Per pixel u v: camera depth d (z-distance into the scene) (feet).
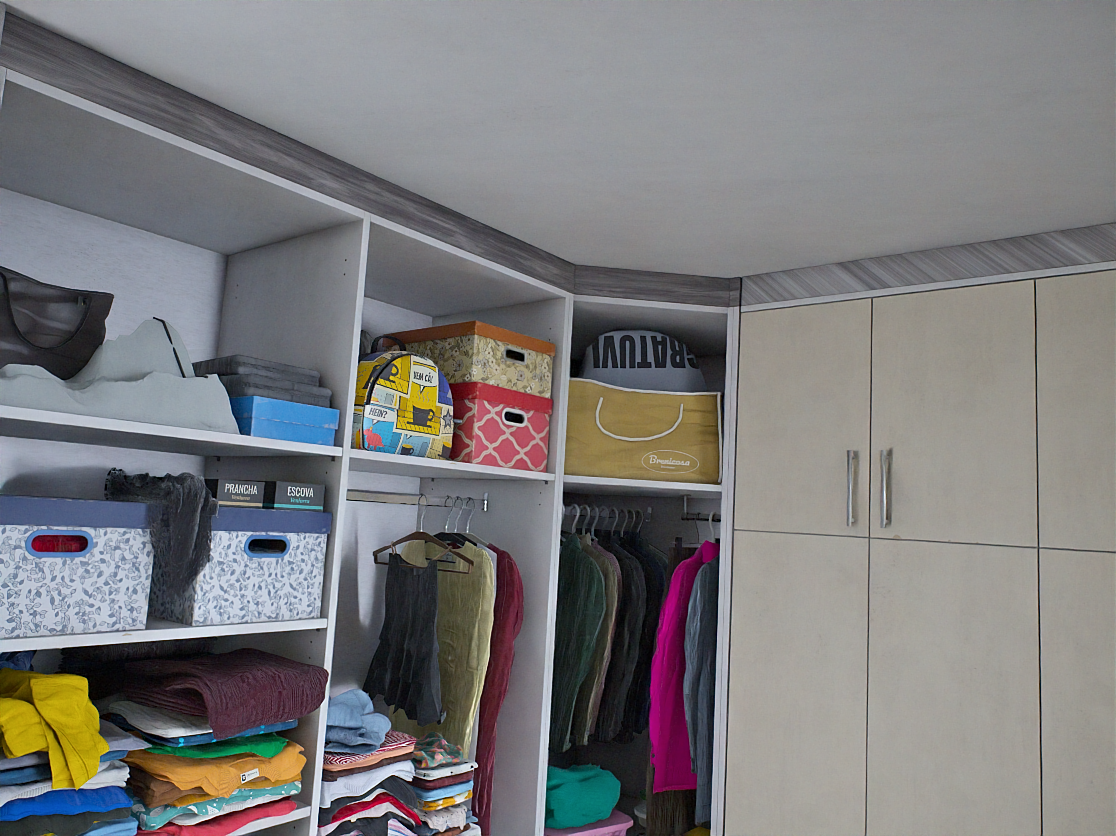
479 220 6.917
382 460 6.065
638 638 8.697
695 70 4.453
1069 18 3.833
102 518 4.578
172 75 4.830
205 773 4.907
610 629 8.162
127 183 5.583
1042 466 6.235
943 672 6.468
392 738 6.252
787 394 7.556
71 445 6.103
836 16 3.919
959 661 6.409
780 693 7.238
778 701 7.239
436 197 6.466
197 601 4.994
